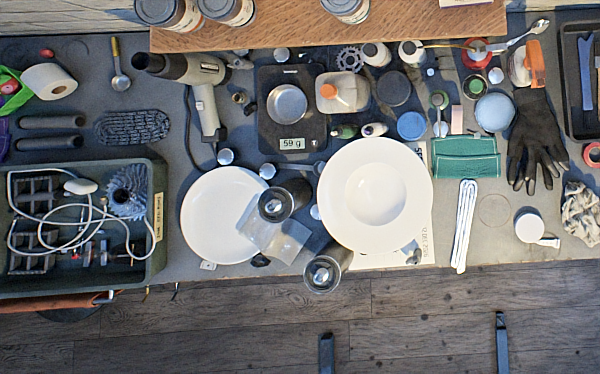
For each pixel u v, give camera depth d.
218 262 0.889
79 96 0.940
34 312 1.812
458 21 0.611
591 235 0.876
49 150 0.930
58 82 0.892
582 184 0.892
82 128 0.934
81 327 1.807
